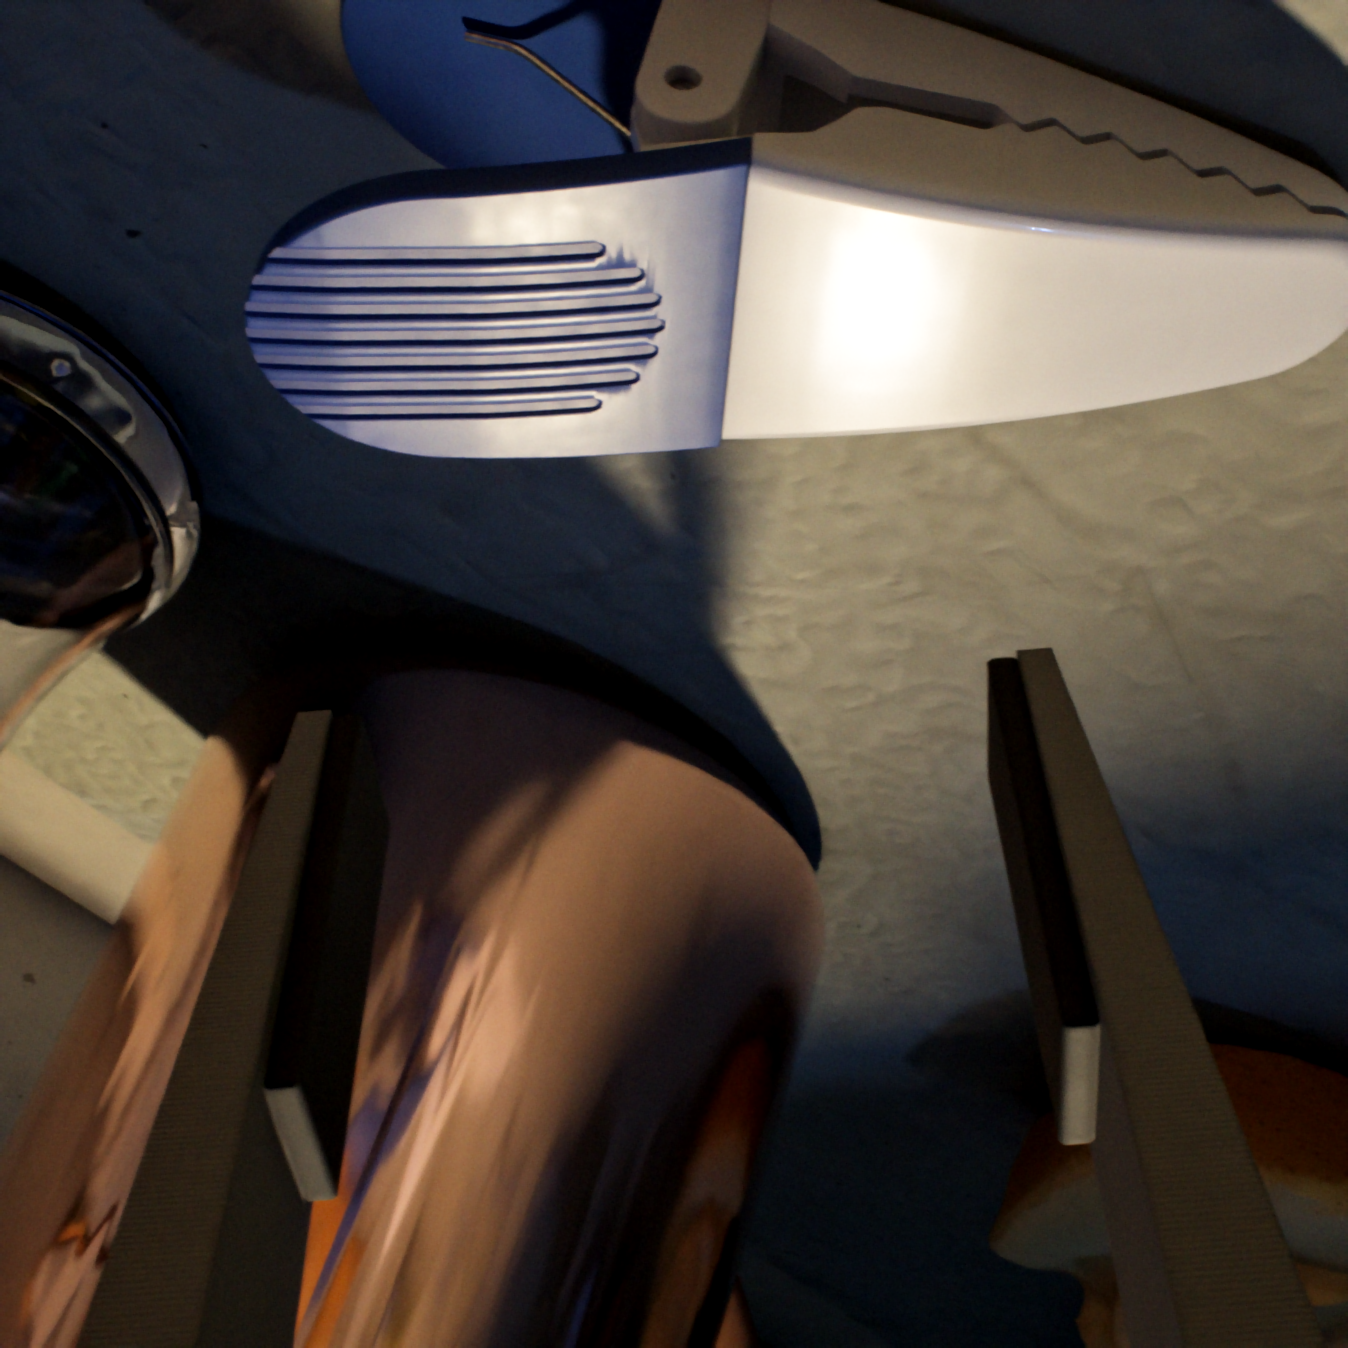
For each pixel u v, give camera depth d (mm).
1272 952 320
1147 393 204
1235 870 303
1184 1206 97
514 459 271
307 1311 245
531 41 207
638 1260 270
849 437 248
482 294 185
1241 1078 339
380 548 297
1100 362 199
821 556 269
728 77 184
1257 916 312
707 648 294
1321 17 184
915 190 180
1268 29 187
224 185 243
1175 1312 93
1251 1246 95
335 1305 246
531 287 185
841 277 188
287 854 124
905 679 287
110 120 239
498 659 305
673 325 192
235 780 300
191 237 252
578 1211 265
